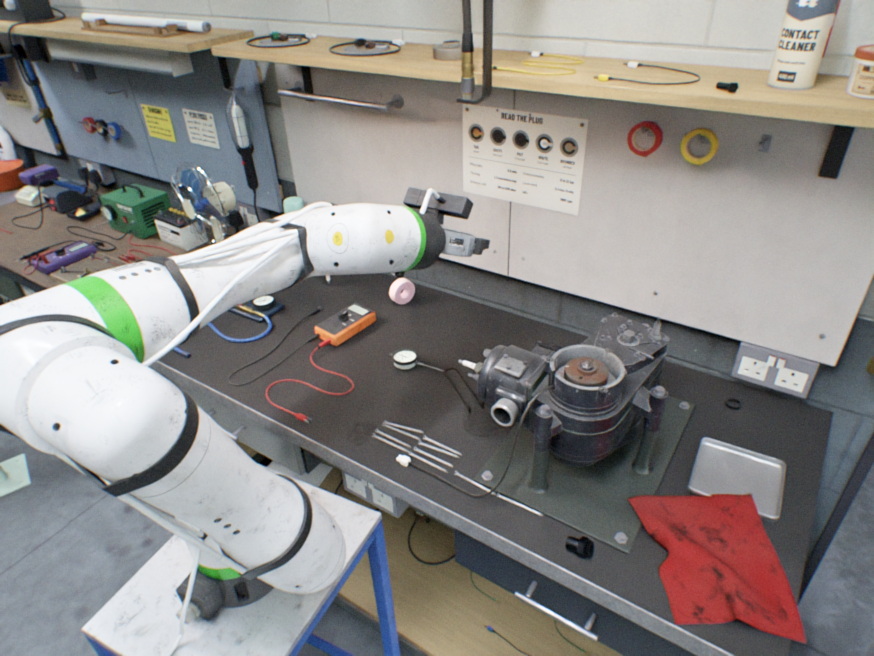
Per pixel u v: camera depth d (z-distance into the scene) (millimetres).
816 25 874
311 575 822
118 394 523
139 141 2198
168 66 1683
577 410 1022
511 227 1473
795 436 1216
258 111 1771
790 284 1174
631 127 1197
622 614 963
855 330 1182
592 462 1116
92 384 535
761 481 1122
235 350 1538
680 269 1284
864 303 1149
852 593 1881
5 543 2163
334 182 1739
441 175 1514
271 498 722
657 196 1235
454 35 1349
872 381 1211
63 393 538
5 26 1960
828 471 1359
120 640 976
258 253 853
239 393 1397
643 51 1150
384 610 1313
